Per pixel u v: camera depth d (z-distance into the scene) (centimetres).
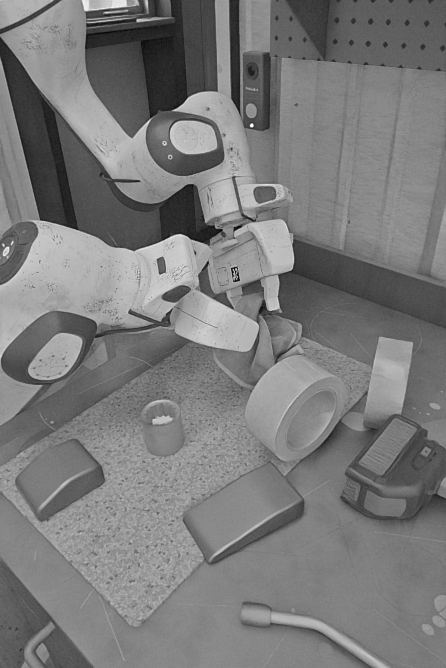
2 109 167.2
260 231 68.9
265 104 88.8
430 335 81.1
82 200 245.7
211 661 44.1
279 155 93.5
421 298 82.8
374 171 85.4
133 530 54.1
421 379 72.7
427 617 46.5
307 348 78.6
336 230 94.8
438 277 83.6
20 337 53.4
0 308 52.7
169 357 77.8
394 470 52.1
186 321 61.4
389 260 90.9
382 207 87.1
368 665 43.5
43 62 65.5
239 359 75.0
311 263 94.5
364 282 88.6
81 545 52.8
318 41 72.8
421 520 54.5
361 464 52.7
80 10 64.8
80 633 46.3
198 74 269.9
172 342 81.7
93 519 55.3
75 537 53.6
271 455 61.7
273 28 78.6
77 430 66.1
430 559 50.9
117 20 202.2
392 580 49.3
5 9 60.6
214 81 280.0
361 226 91.6
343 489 58.0
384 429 56.4
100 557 51.7
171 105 244.1
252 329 61.5
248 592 48.8
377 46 69.8
